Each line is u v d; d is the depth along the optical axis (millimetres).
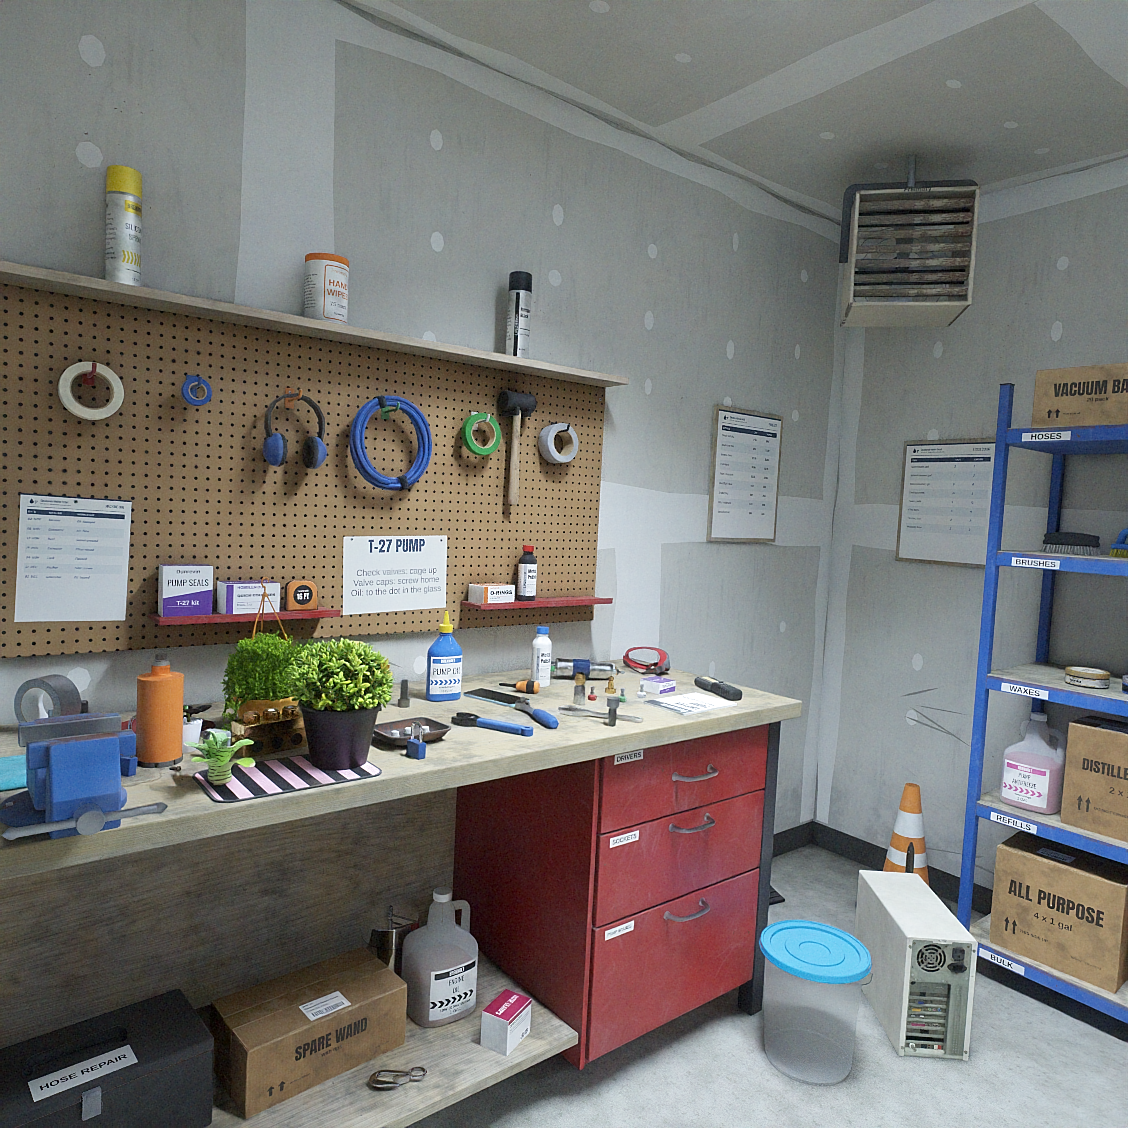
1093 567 2269
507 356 2195
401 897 2221
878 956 2316
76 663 1735
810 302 3215
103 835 1177
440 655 2012
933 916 2237
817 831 3490
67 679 1609
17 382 1612
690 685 2357
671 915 1997
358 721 1462
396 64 2074
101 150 1690
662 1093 1960
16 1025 1678
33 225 1628
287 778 1415
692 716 1999
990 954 2486
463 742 1690
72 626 1704
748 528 3065
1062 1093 2028
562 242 2442
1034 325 2814
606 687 2217
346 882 2115
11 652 1641
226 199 1848
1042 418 2434
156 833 1221
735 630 3087
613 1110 1896
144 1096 1469
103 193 1698
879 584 3268
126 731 1155
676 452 2814
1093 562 2269
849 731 3373
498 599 2266
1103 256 2651
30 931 1681
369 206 2059
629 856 1911
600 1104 1914
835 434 3389
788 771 3371
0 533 1615
